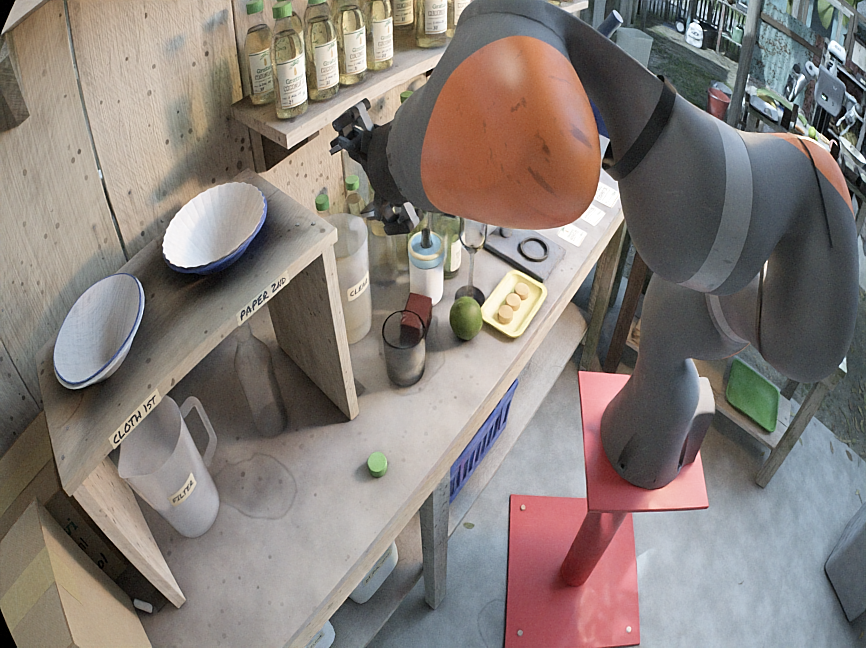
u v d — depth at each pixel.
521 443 1.913
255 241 0.627
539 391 1.780
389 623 1.458
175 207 0.771
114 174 0.627
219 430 0.845
